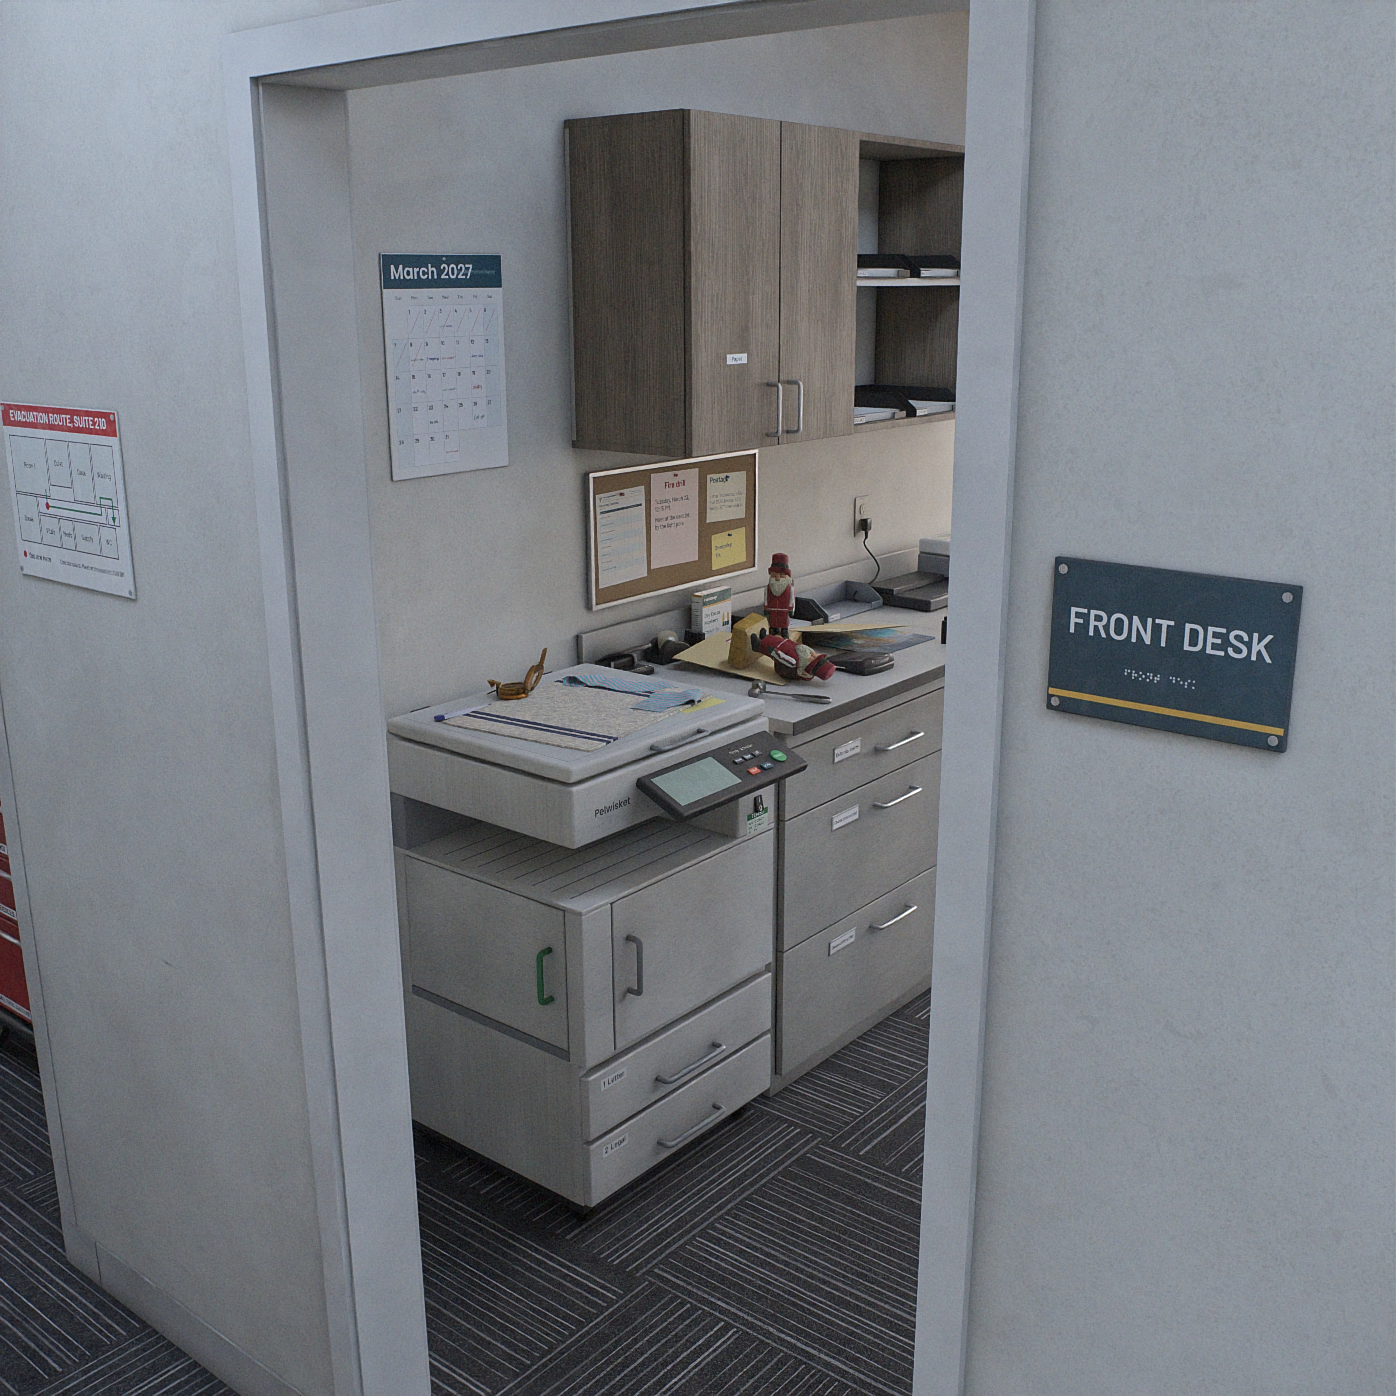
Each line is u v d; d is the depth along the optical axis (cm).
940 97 430.7
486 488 319.3
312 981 205.6
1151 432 115.5
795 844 329.0
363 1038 212.0
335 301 187.5
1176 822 121.1
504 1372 255.4
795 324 336.4
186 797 218.9
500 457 320.4
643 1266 283.4
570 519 341.0
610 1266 283.4
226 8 175.2
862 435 428.4
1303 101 103.3
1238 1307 126.7
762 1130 329.1
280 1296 233.8
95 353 209.2
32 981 266.7
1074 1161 134.2
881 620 406.5
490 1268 282.9
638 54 332.5
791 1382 252.8
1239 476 111.9
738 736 303.0
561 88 316.4
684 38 145.5
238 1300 243.3
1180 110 108.8
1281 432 109.2
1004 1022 135.9
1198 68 107.3
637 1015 290.0
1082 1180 134.1
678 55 342.6
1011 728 129.0
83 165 201.4
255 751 204.5
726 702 307.1
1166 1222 129.5
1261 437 110.2
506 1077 296.5
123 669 222.7
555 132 317.2
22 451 227.6
